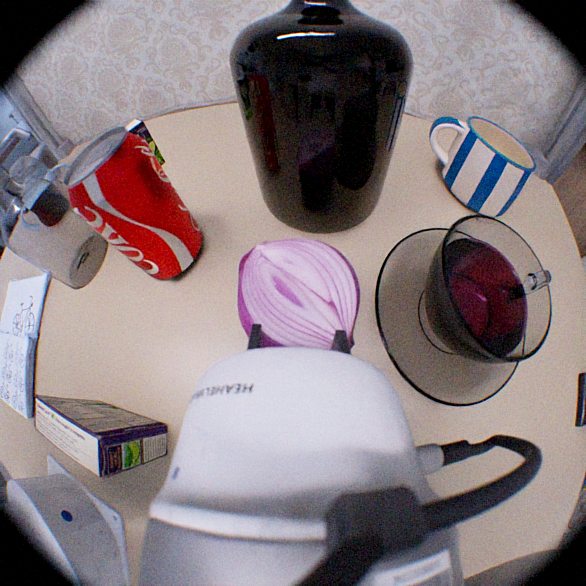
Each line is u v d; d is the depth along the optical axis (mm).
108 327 179
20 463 114
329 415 53
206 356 168
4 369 149
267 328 114
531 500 96
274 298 127
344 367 68
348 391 60
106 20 96
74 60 143
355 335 168
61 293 197
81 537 66
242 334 172
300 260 133
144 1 96
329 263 126
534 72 107
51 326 183
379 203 207
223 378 64
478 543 92
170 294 186
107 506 114
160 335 175
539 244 188
